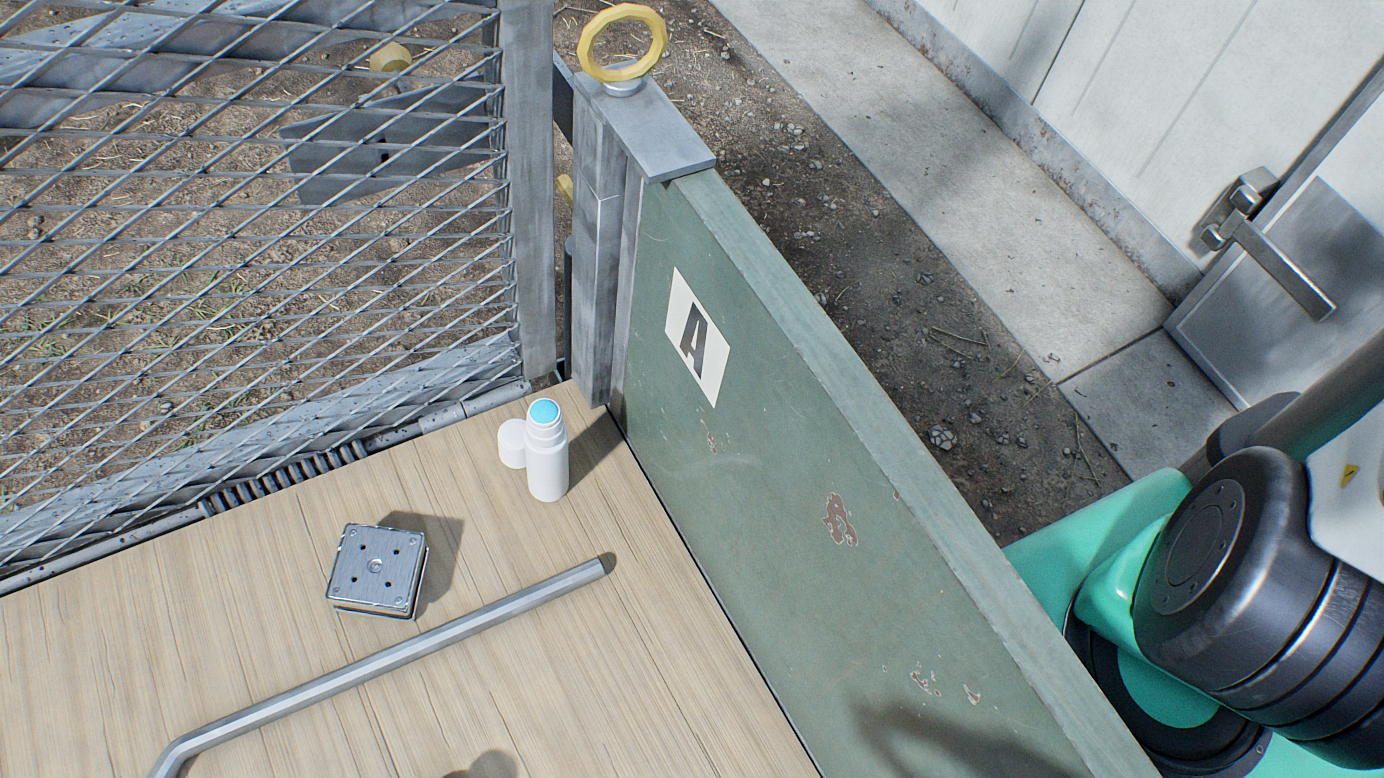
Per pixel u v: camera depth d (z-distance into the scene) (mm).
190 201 1495
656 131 452
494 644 592
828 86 1886
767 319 404
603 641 603
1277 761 412
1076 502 1341
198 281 1393
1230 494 355
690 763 560
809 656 508
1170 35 1418
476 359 686
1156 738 414
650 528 658
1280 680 312
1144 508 497
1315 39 1194
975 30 1835
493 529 642
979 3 1793
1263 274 1332
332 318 1383
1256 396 1420
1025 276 1615
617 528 655
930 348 1490
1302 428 440
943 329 1519
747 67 1903
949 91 1938
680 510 638
